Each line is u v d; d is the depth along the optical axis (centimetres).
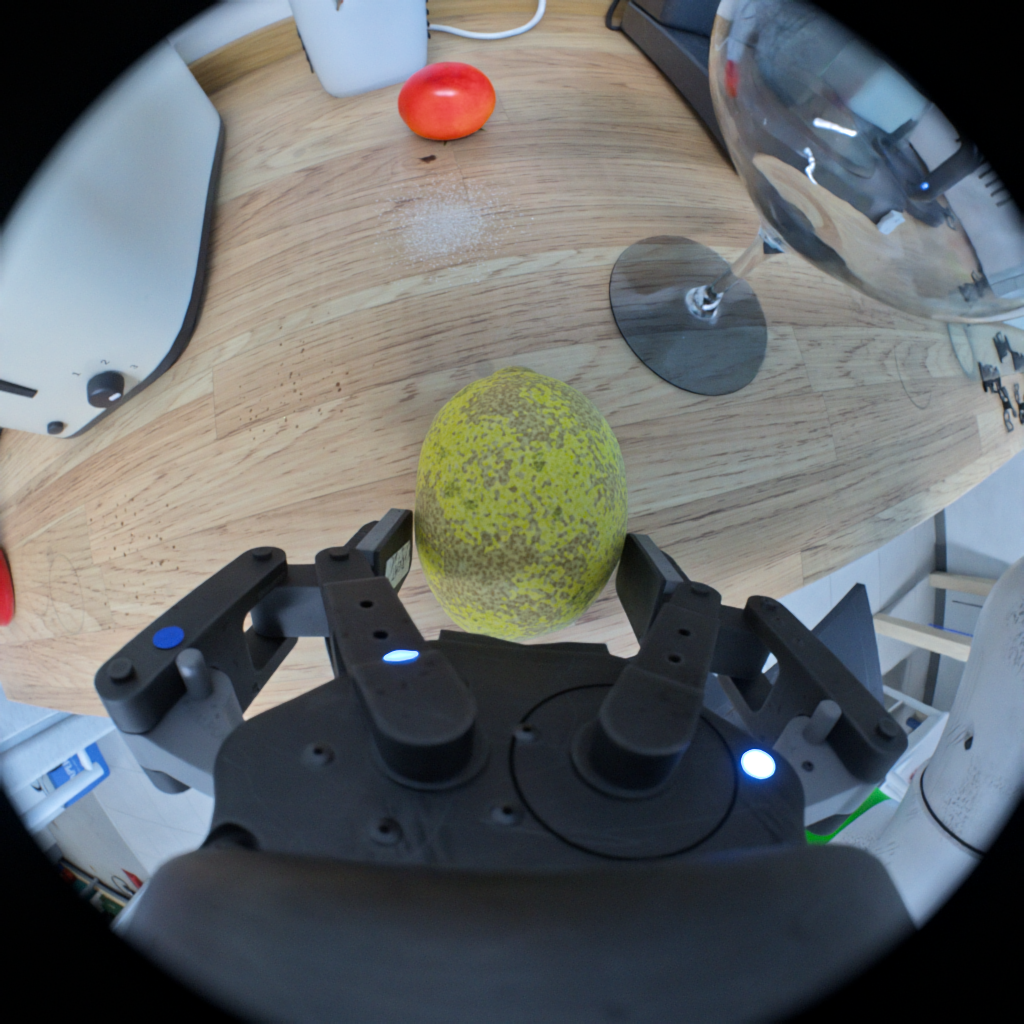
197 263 15.1
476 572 10.8
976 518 95.2
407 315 17.6
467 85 13.3
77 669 15.9
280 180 16.9
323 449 17.4
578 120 18.1
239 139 16.4
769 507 18.9
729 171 18.8
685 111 18.6
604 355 18.2
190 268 14.5
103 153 5.4
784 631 7.6
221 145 15.5
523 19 17.7
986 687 7.4
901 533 19.9
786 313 19.0
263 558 8.2
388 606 6.5
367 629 5.8
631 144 18.3
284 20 11.8
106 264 8.6
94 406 12.5
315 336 17.3
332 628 6.6
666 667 5.7
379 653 5.3
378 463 17.6
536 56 17.8
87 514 16.2
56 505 15.8
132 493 16.5
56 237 5.2
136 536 16.6
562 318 18.1
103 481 16.3
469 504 10.7
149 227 10.4
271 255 17.0
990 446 21.4
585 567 11.0
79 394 12.0
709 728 5.1
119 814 95.4
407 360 17.6
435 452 11.7
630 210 18.3
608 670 6.4
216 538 17.0
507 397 11.3
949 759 8.1
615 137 18.3
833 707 5.1
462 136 16.8
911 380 20.0
